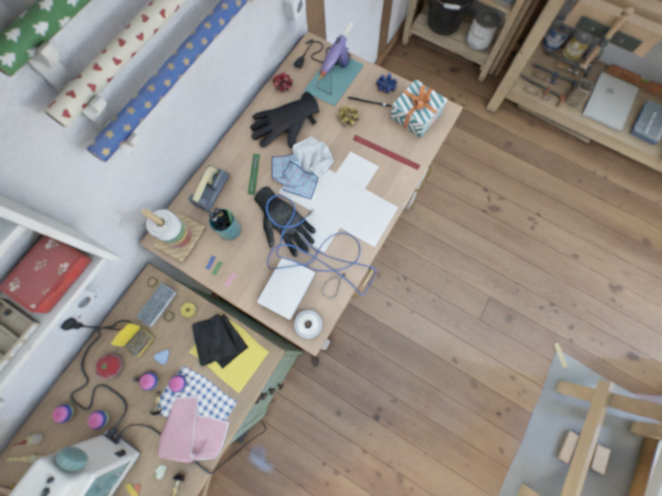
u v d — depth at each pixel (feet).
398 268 6.555
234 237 3.702
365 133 4.111
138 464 3.480
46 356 3.461
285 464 5.659
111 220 3.311
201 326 3.803
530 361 6.106
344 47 4.041
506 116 7.480
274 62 4.329
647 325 6.282
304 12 4.354
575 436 5.720
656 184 7.052
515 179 7.071
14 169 2.348
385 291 6.435
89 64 2.270
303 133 4.108
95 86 2.270
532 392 5.968
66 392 3.660
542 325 6.277
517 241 6.709
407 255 6.625
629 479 5.605
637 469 5.609
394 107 3.959
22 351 2.578
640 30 4.526
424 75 7.765
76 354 3.836
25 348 2.584
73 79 2.329
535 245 6.688
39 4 1.853
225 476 5.610
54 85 2.250
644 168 7.149
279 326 3.499
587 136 6.850
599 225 6.805
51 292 2.567
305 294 3.588
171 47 2.935
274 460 5.674
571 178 7.081
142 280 3.987
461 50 7.427
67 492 2.634
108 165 2.976
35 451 3.509
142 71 2.812
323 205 3.856
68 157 2.634
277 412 5.871
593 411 5.101
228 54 3.562
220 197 3.881
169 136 3.419
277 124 4.021
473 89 7.667
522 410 5.890
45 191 2.610
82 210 2.975
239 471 5.630
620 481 5.596
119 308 3.900
